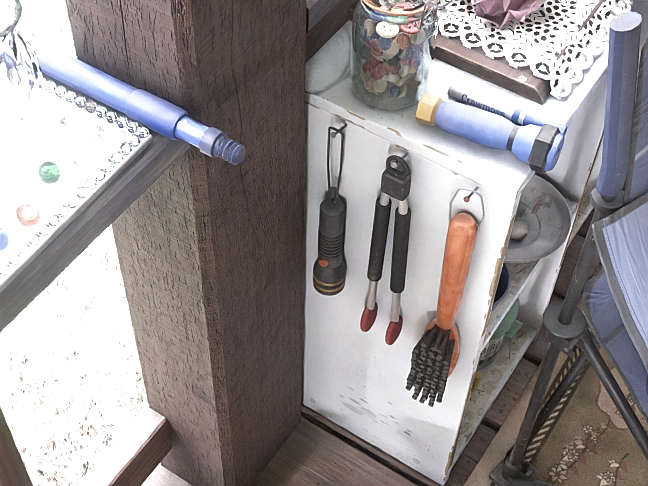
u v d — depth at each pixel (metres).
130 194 0.910
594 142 1.392
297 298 1.385
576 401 1.684
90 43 0.943
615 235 1.080
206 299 1.156
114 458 1.418
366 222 1.253
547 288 1.646
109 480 1.398
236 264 1.161
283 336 1.405
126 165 0.898
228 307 1.196
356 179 1.208
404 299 1.316
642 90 1.001
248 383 1.369
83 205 0.866
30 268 0.835
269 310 1.315
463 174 1.100
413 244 1.230
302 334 1.524
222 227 1.086
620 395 1.294
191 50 0.882
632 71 0.971
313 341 1.519
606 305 1.276
